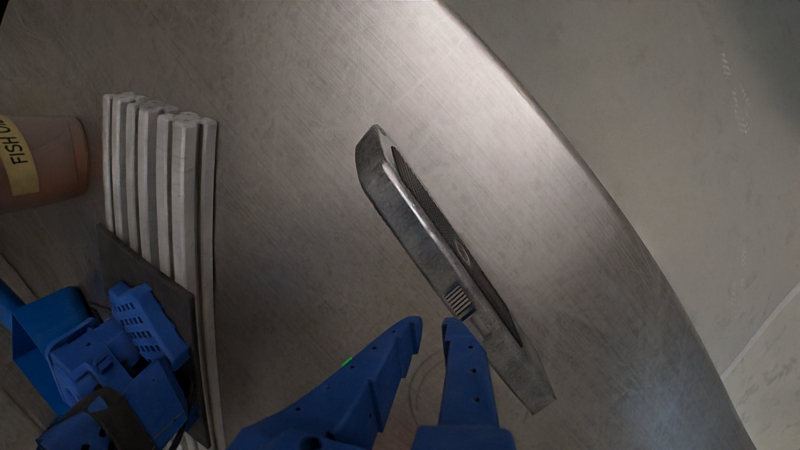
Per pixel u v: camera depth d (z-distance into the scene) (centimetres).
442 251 13.8
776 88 74.0
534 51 91.5
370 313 19.6
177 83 17.9
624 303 16.5
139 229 18.6
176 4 16.5
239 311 21.7
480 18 91.8
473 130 15.7
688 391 17.1
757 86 75.8
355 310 19.7
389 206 13.7
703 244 94.9
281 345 21.7
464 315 14.1
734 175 86.0
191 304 17.9
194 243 18.5
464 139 15.9
